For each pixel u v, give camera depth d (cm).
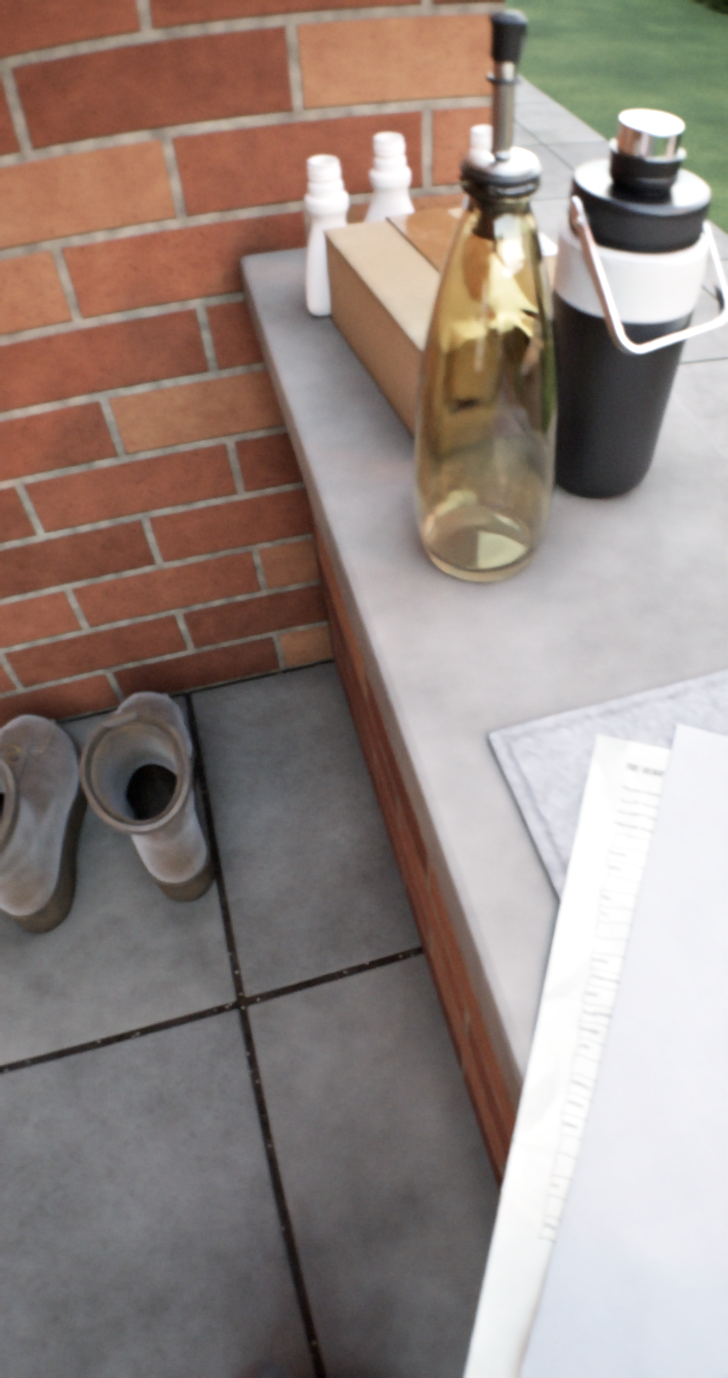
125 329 72.9
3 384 72.8
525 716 41.8
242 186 66.3
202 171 64.3
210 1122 82.4
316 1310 73.2
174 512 90.7
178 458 85.6
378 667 43.7
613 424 46.5
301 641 113.4
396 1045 87.7
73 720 110.8
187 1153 80.6
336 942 94.0
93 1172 79.0
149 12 53.2
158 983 90.5
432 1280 75.1
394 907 96.7
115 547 91.7
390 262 54.3
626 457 48.6
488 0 59.7
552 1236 28.8
